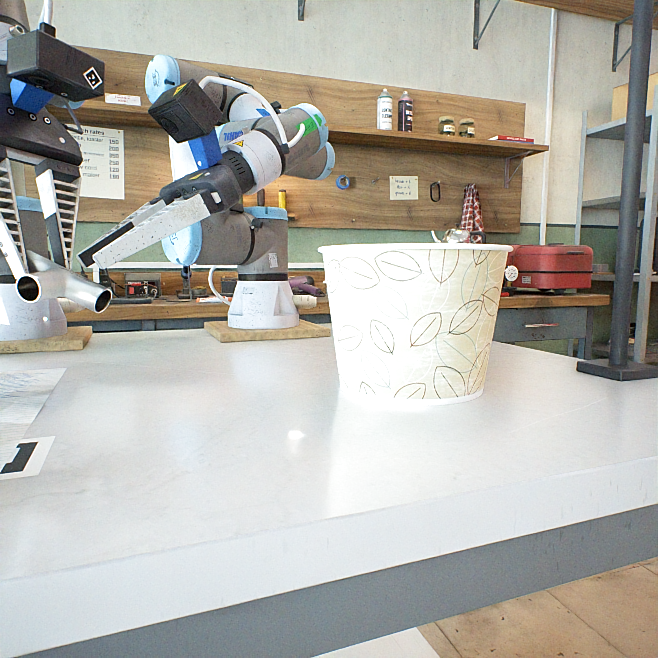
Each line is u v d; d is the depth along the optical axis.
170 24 2.066
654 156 2.387
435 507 0.267
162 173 2.102
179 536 0.228
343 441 0.352
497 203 2.645
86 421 0.397
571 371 0.588
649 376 0.549
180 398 0.466
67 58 0.450
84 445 0.343
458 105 2.504
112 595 0.212
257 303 0.863
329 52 2.290
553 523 0.299
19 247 0.467
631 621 1.451
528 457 0.322
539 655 1.323
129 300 1.652
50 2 0.452
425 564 0.281
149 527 0.235
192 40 2.100
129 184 2.066
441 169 2.516
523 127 2.641
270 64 2.213
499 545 0.299
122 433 0.368
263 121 0.644
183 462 0.314
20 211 0.732
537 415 0.414
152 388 0.504
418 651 1.022
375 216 2.432
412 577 0.279
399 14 2.375
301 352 0.717
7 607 0.198
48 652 0.215
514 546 0.304
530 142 2.454
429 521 0.266
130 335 0.893
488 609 1.501
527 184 2.719
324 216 2.350
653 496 0.329
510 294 2.111
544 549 0.313
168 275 2.157
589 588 1.600
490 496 0.279
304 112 0.635
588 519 0.309
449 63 2.488
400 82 2.417
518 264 2.273
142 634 0.228
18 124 0.484
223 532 0.231
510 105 2.600
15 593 0.198
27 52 0.433
